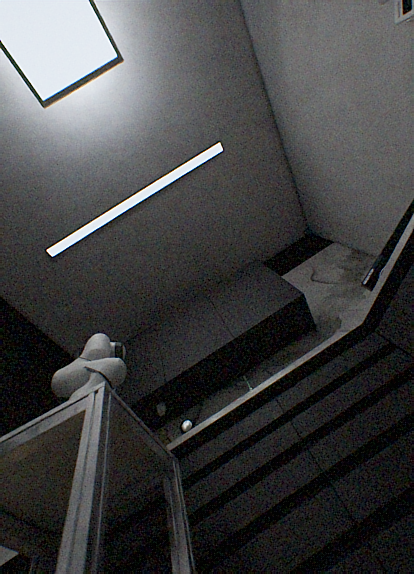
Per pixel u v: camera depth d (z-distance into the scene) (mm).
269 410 949
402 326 901
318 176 2241
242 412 1006
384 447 742
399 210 1692
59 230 2195
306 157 2242
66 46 1550
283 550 657
